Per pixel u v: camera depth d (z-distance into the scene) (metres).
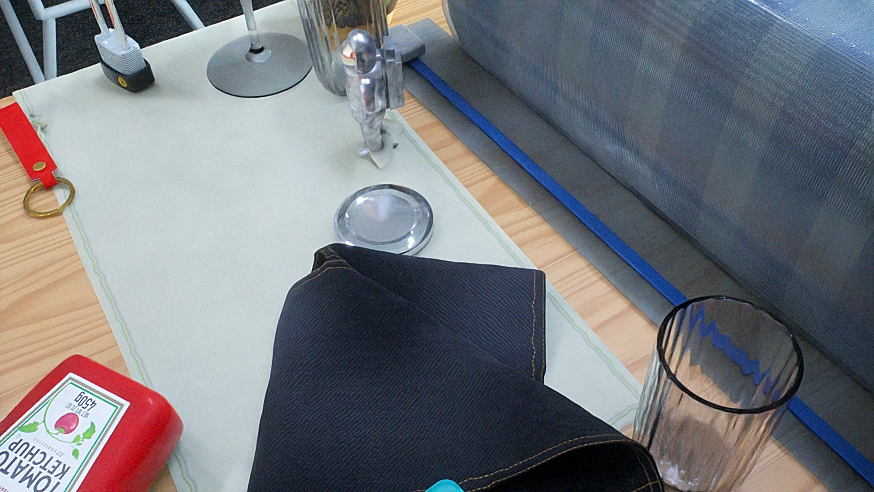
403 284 0.522
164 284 0.549
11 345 0.521
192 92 0.683
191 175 0.617
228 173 0.617
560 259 0.554
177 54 0.716
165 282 0.550
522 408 0.451
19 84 2.111
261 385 0.495
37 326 0.530
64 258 0.568
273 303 0.536
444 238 0.568
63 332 0.526
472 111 0.646
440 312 0.511
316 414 0.459
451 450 0.448
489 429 0.449
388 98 0.603
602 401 0.481
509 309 0.506
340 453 0.448
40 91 0.686
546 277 0.544
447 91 0.663
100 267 0.560
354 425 0.459
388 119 0.646
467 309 0.509
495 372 0.469
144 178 0.616
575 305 0.529
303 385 0.468
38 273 0.559
